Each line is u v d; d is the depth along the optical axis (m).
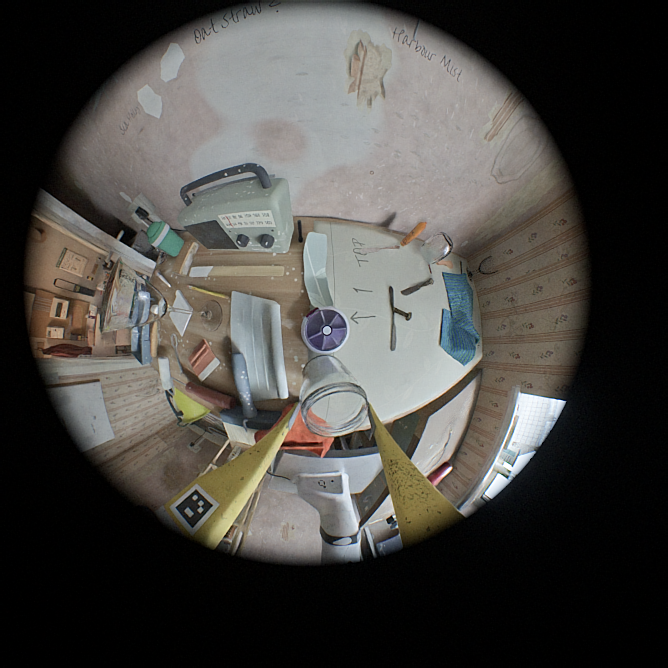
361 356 0.192
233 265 0.254
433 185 0.133
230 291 0.233
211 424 0.481
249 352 0.191
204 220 0.149
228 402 0.129
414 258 0.269
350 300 0.230
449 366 0.152
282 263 0.256
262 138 0.113
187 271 0.249
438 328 0.199
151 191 0.109
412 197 0.191
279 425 0.055
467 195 0.093
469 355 0.107
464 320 0.168
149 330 0.174
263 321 0.212
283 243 0.219
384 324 0.212
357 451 0.133
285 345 0.201
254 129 0.093
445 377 0.141
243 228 0.177
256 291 0.235
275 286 0.239
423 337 0.196
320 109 0.067
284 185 0.147
